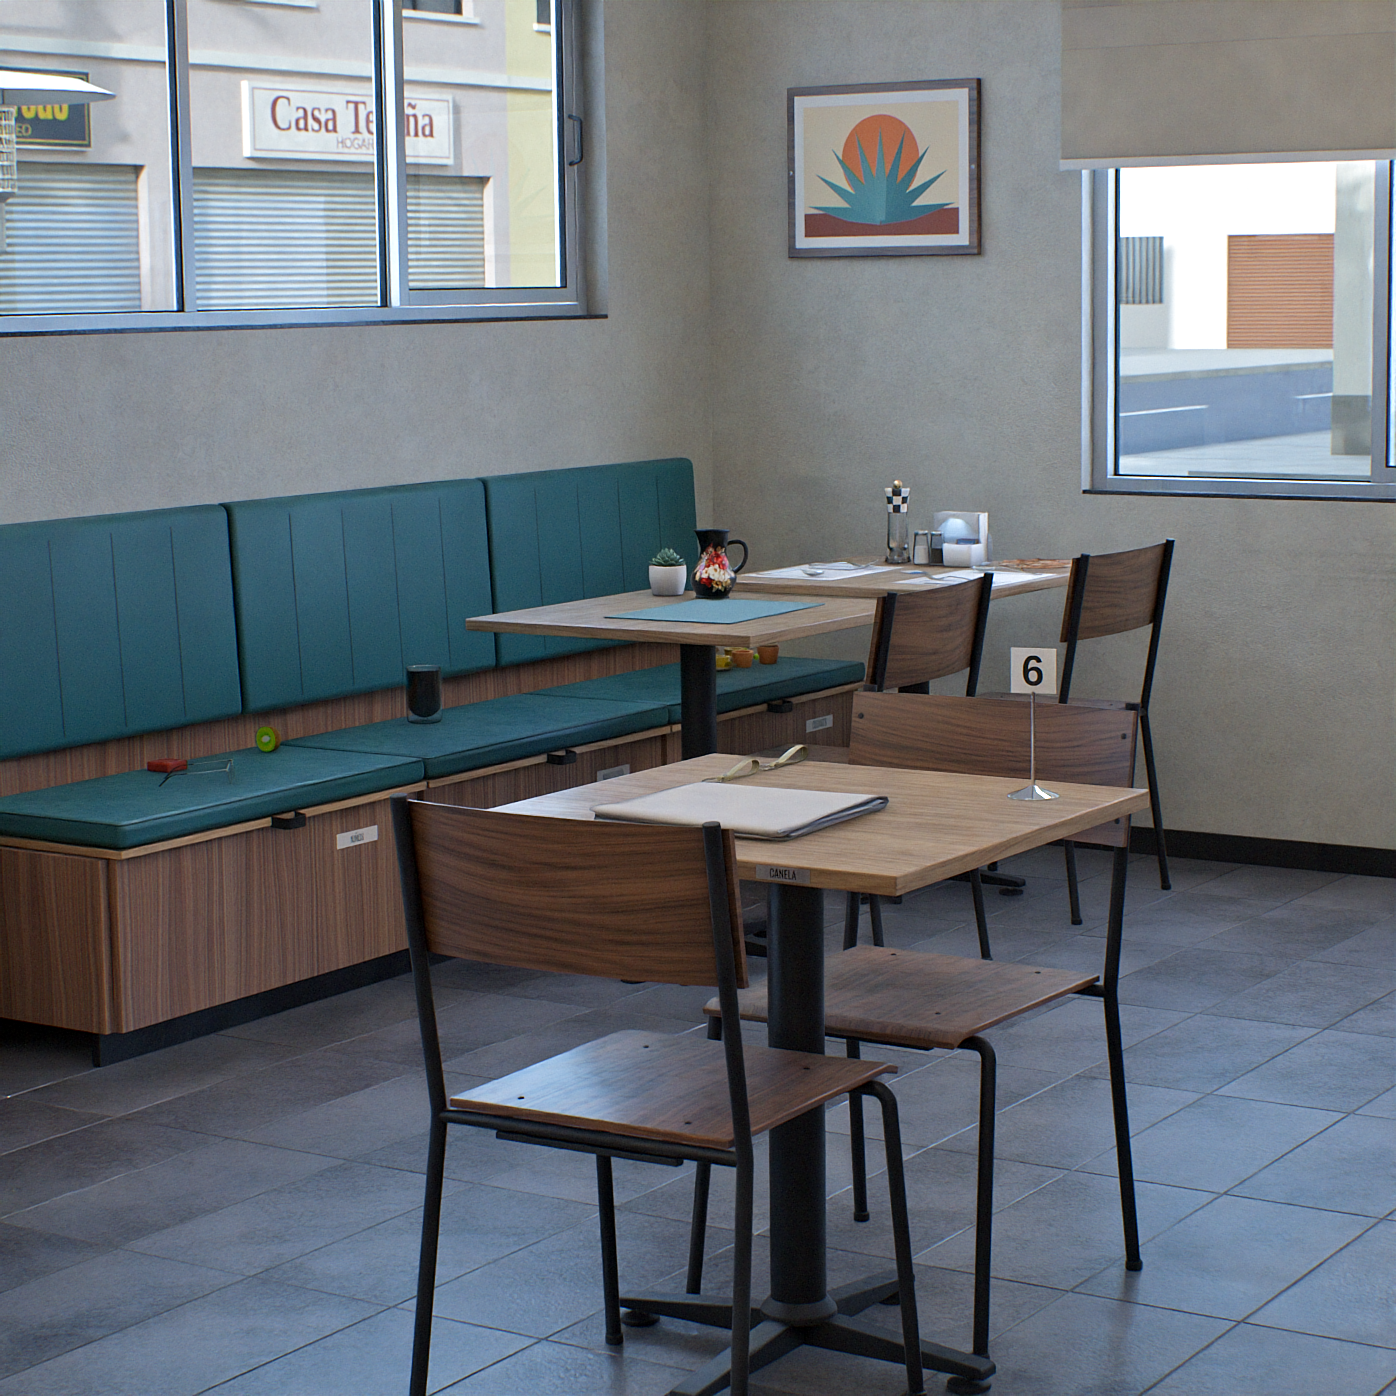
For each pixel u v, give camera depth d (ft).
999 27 25.286
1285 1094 17.905
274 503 22.181
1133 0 24.473
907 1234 12.890
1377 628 24.136
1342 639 24.305
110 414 20.937
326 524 22.639
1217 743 24.994
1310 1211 15.652
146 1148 17.097
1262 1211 15.665
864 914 23.183
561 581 25.116
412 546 23.487
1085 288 25.218
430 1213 12.486
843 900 23.719
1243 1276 14.648
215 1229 15.604
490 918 12.048
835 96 26.105
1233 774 24.950
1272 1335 13.821
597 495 25.535
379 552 23.156
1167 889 23.939
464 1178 16.449
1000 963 14.757
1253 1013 19.890
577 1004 20.405
